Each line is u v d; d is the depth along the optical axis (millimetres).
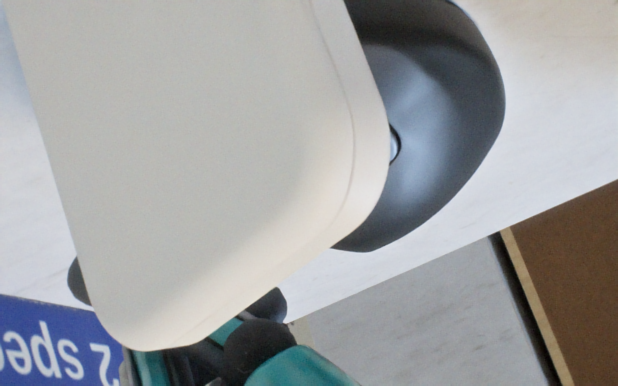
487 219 574
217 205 165
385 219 356
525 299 2315
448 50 332
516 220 593
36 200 379
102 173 185
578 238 2134
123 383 256
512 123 463
